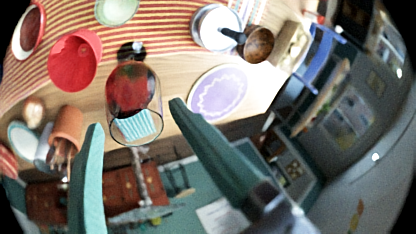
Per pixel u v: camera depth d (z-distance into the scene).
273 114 3.117
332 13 1.155
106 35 0.187
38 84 0.122
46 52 0.100
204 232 1.695
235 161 0.058
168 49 0.292
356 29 0.935
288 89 1.935
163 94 0.393
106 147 0.420
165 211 1.184
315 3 0.294
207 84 0.440
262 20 0.325
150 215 1.072
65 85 0.145
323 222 1.250
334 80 1.076
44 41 0.079
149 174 1.765
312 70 0.607
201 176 2.408
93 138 0.070
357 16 0.722
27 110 0.098
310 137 3.333
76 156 0.054
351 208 0.859
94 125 0.080
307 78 0.646
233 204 0.051
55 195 0.873
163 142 1.858
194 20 0.243
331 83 1.126
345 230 0.606
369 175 0.936
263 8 0.287
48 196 0.760
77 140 0.222
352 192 1.155
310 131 3.310
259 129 3.397
